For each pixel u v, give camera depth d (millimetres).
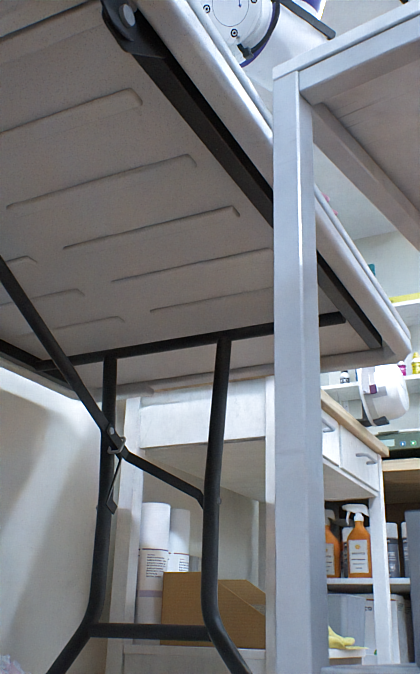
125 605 1575
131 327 1254
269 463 1543
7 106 729
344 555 2671
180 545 1742
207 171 822
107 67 674
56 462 1564
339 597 1959
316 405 525
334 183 3238
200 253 1001
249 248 985
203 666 1458
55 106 727
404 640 2483
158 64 635
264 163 762
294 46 962
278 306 555
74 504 1597
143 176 823
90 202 889
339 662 1863
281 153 608
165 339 1301
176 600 1575
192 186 851
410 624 2785
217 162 806
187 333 1272
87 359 1333
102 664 1599
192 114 695
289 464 502
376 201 774
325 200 893
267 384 1615
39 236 970
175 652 1490
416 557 489
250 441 1629
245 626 1492
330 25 2399
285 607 469
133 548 1635
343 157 704
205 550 1086
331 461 1857
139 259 1023
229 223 926
